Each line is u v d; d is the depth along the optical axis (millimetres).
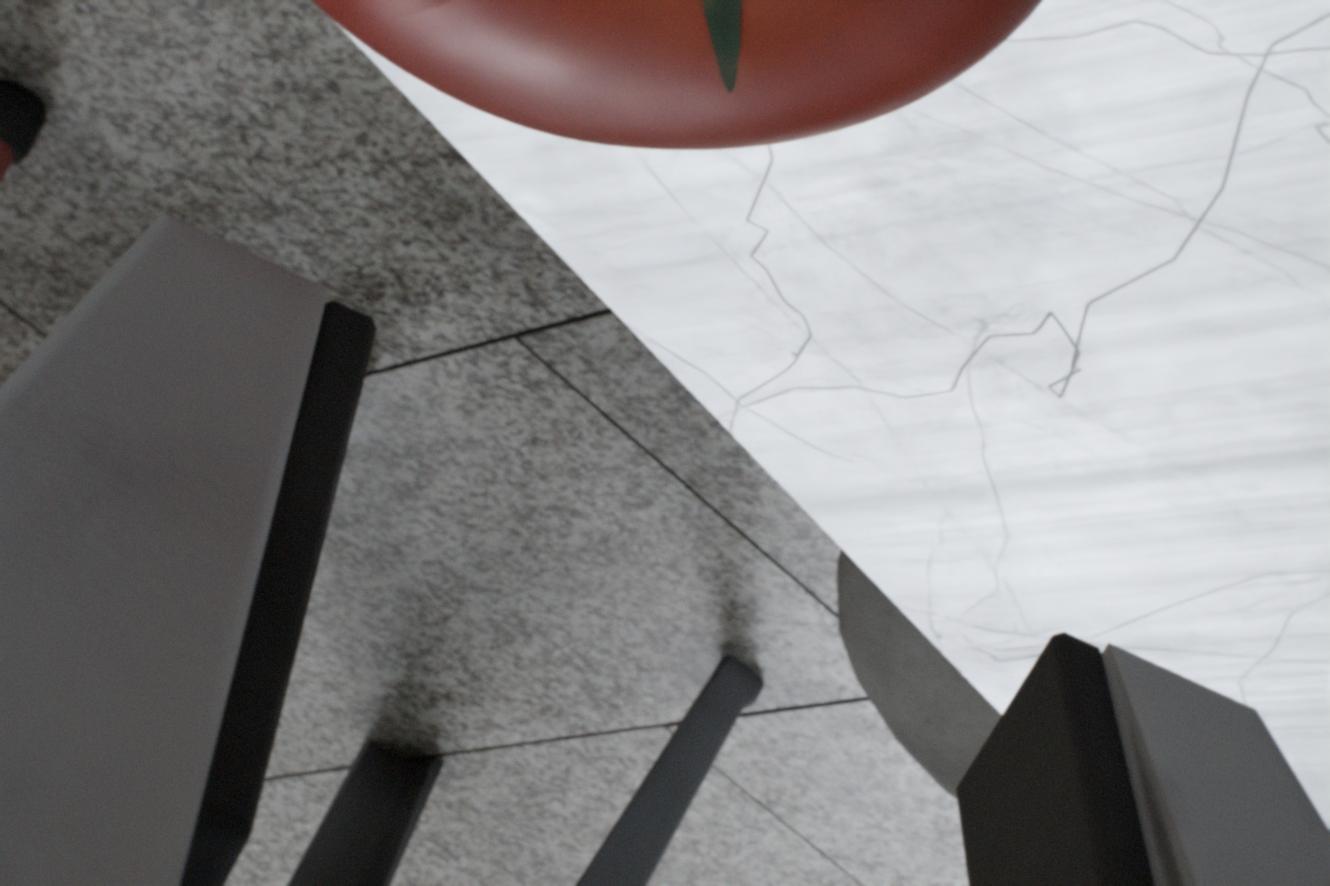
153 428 89
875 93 218
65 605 77
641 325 349
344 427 98
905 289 327
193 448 89
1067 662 109
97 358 91
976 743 1334
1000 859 106
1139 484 345
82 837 68
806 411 353
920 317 331
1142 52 285
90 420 87
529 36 212
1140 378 328
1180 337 320
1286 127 287
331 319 104
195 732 74
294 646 86
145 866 68
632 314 348
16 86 1331
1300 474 334
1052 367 331
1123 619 370
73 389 89
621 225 333
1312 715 375
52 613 76
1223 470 337
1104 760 104
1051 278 318
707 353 349
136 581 80
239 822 78
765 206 322
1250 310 312
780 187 319
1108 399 333
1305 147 289
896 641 1284
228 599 82
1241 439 331
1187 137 293
